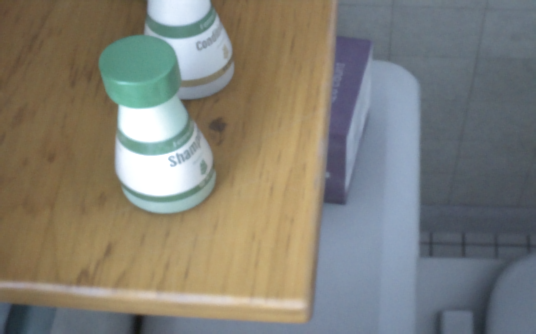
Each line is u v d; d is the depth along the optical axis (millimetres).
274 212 376
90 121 412
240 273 357
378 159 919
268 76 426
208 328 801
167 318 810
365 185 899
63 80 429
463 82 1376
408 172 911
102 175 392
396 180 903
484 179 1574
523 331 1121
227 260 362
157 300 353
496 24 1273
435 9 1260
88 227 374
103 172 393
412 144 936
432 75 1369
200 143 363
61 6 462
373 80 989
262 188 384
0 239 371
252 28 447
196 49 395
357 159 915
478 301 1204
